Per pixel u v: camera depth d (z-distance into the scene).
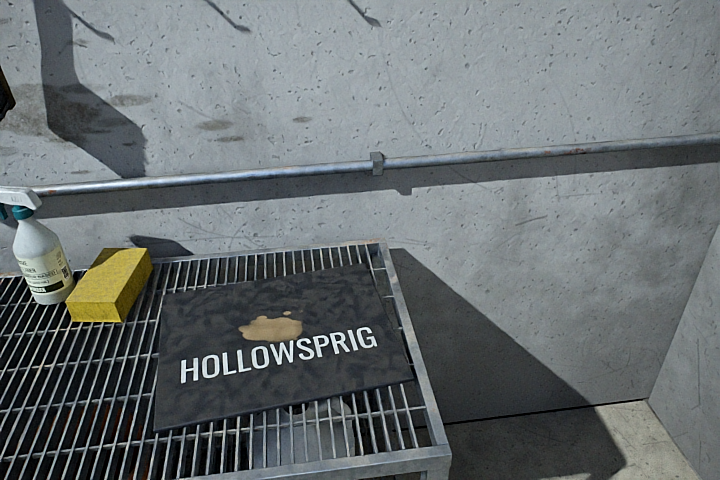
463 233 1.464
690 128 1.378
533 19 1.181
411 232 1.441
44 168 1.221
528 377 1.816
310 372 1.027
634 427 1.874
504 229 1.475
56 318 1.196
